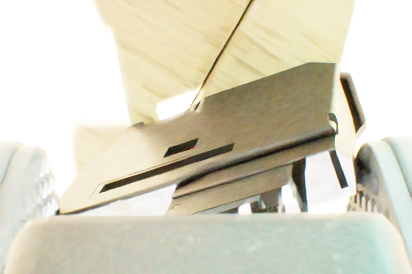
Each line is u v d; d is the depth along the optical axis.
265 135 0.143
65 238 0.063
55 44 0.187
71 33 0.186
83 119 0.193
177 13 0.180
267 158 0.136
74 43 0.187
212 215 0.066
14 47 0.189
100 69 0.188
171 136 0.165
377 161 0.127
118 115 0.191
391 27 0.173
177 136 0.163
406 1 0.171
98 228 0.064
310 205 0.133
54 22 0.186
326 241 0.063
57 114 0.194
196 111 0.176
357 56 0.177
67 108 0.193
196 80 0.185
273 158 0.135
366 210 0.133
